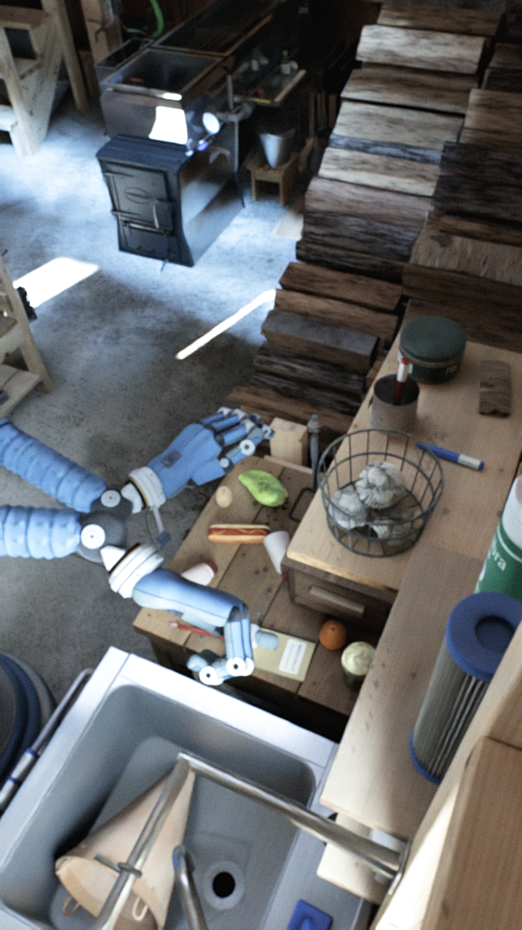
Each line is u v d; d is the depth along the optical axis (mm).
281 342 1919
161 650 1636
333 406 1899
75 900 1404
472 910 259
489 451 1139
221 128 3666
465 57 1898
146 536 2713
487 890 263
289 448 1836
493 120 1689
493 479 1103
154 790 1468
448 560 797
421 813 631
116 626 2475
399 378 1146
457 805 294
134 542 2698
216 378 3260
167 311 3598
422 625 748
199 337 3454
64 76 5176
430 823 448
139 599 1062
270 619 1568
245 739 1346
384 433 1170
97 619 2496
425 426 1181
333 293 1939
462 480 1105
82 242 4046
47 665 2394
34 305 3688
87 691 1401
